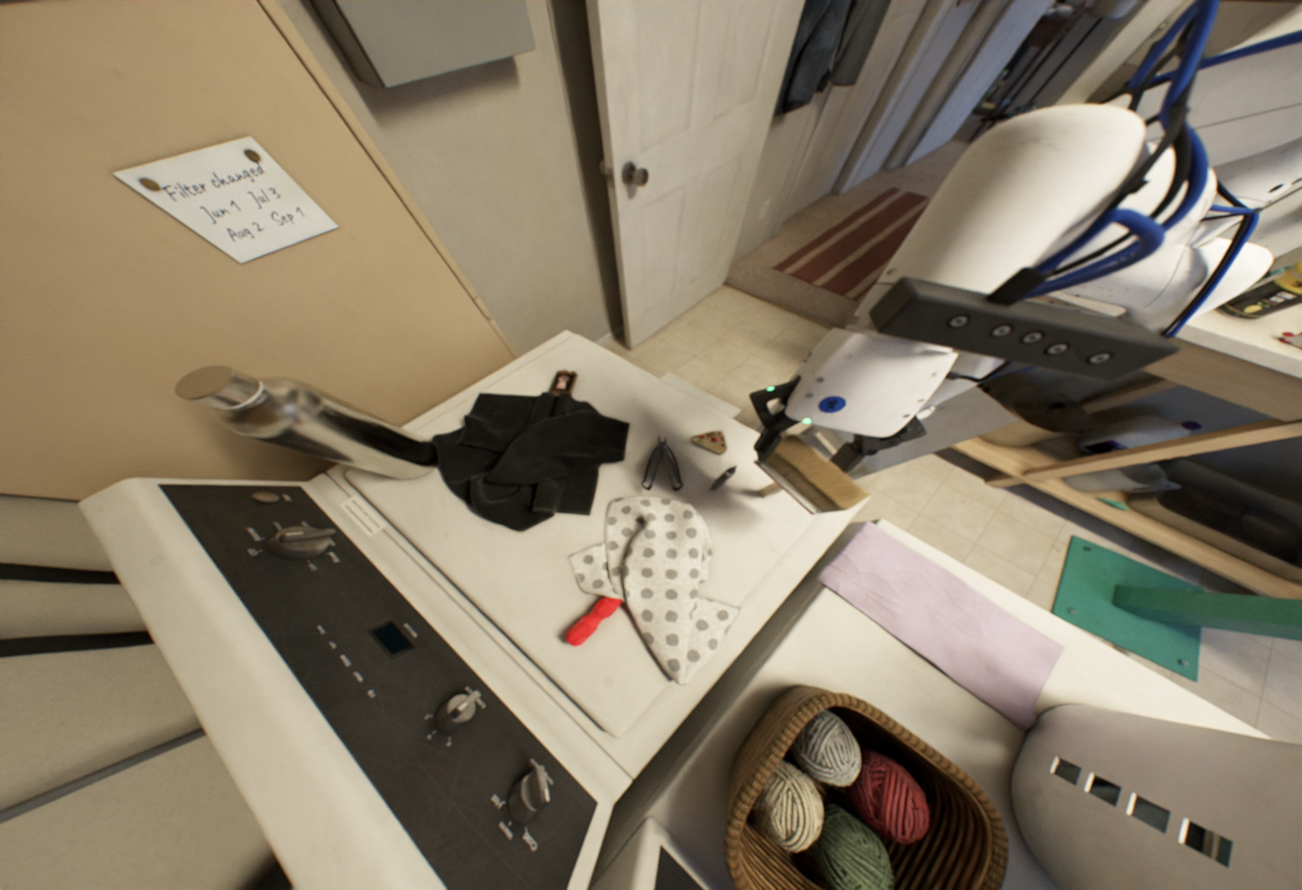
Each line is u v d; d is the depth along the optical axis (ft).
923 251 0.676
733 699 1.289
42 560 1.118
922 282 0.532
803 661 1.327
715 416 1.794
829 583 1.453
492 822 0.892
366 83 2.063
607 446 1.694
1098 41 8.798
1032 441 4.133
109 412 1.192
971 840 0.929
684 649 1.224
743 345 6.009
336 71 1.956
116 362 1.116
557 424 1.651
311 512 1.529
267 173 1.035
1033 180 0.556
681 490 1.593
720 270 6.168
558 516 1.539
